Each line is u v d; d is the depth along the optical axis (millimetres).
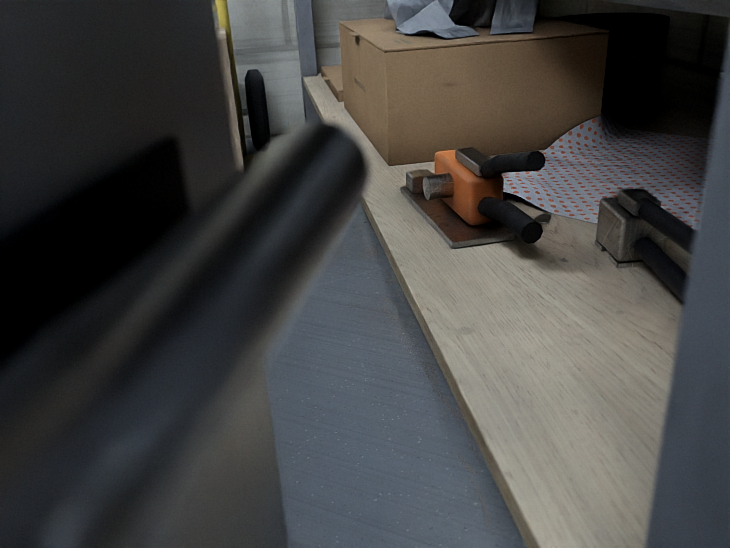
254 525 243
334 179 142
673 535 220
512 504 393
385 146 984
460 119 969
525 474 404
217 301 90
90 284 137
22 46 120
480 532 584
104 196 141
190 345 81
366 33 1086
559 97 983
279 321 105
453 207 772
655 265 594
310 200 128
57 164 130
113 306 82
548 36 943
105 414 67
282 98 1830
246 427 232
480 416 454
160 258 94
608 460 411
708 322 189
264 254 105
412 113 953
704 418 196
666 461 219
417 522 598
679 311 566
